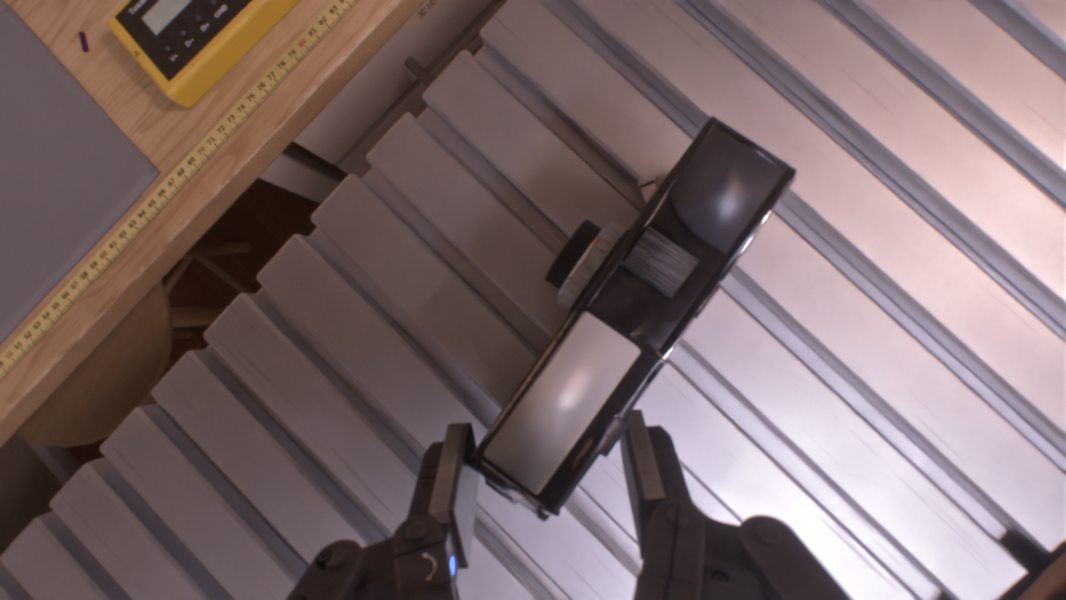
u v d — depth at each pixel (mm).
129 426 238
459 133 227
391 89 453
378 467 226
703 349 213
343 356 229
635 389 143
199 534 234
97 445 1181
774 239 211
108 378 690
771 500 210
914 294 205
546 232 232
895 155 207
